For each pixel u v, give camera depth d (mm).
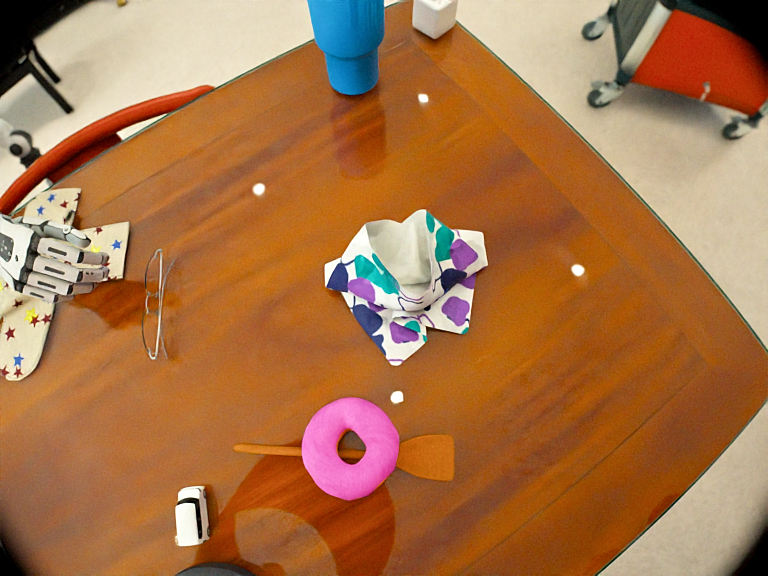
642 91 1636
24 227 394
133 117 617
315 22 474
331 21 457
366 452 400
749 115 1403
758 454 1161
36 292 411
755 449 1167
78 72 1763
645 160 1520
